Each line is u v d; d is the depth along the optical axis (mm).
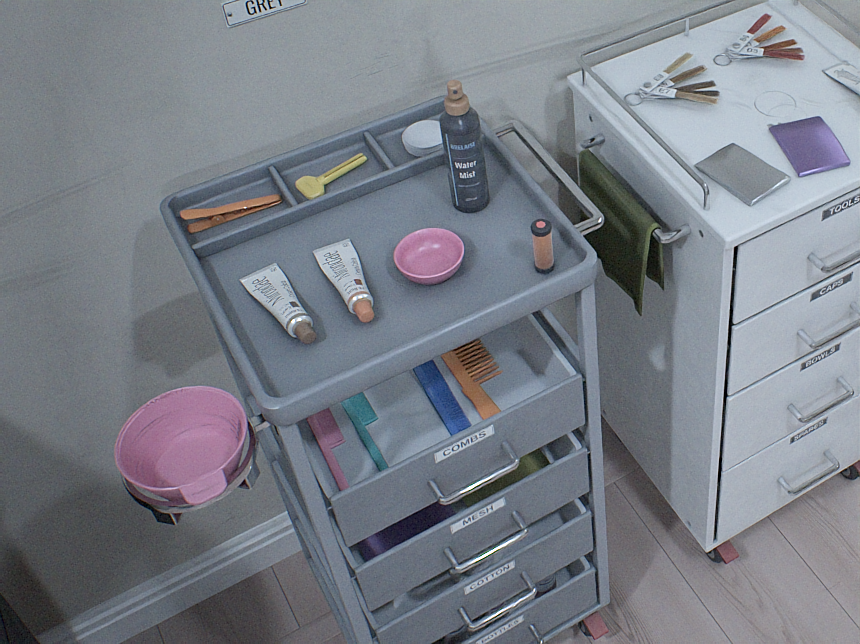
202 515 1885
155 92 1398
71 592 1818
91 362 1579
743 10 1804
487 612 1782
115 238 1486
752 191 1494
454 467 1432
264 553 2011
